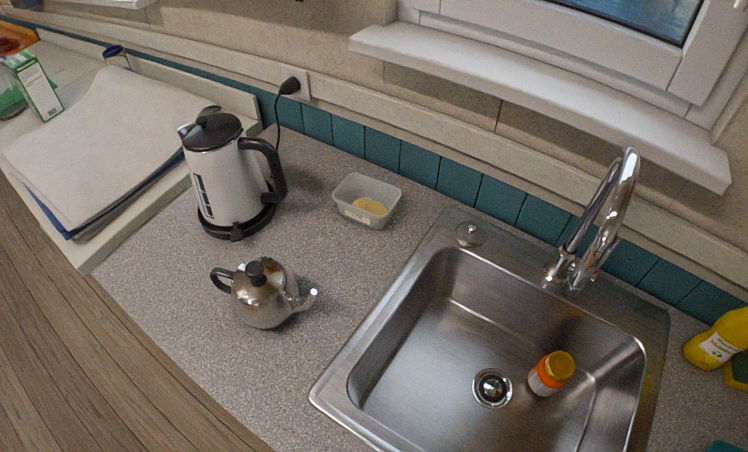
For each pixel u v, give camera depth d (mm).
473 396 741
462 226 792
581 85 544
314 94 878
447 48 609
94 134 994
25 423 1293
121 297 695
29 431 1274
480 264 760
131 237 848
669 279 649
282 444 535
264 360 623
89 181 819
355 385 656
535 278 716
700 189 512
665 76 461
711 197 507
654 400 546
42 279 1785
